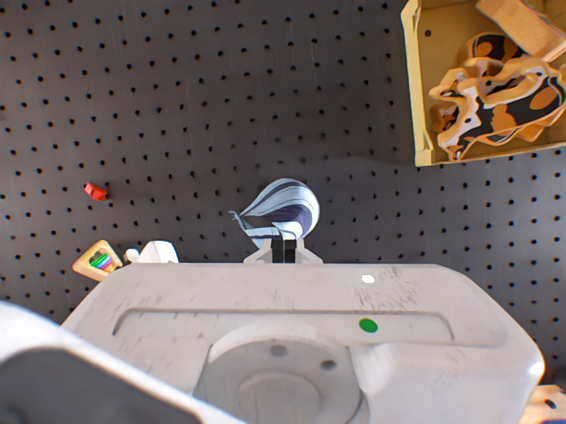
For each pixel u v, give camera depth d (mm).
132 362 88
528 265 577
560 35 406
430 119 539
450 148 465
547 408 1595
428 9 513
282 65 535
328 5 519
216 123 553
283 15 523
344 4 518
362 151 554
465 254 577
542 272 578
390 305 112
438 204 564
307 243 582
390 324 106
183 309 113
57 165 572
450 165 553
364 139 550
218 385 92
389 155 553
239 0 526
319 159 558
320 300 116
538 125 468
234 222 579
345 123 547
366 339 99
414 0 460
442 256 579
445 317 106
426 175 557
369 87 537
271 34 528
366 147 552
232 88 543
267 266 142
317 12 521
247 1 521
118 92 549
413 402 79
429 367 76
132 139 561
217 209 576
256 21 526
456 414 81
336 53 530
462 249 576
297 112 546
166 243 415
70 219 587
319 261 159
